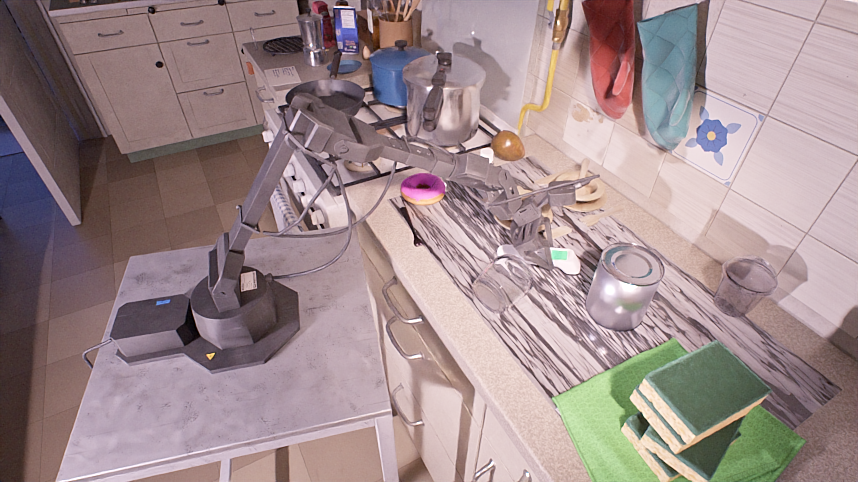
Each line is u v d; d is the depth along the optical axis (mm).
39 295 2032
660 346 782
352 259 976
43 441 1556
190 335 798
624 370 746
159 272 936
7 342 1846
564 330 822
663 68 889
